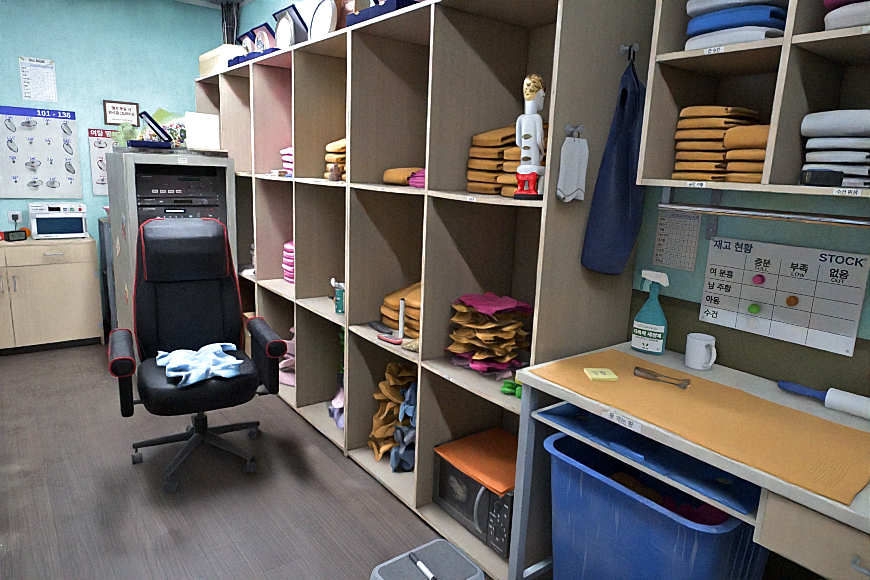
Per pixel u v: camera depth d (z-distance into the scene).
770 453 1.201
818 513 1.057
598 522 1.510
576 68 1.613
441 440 2.375
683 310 1.861
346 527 2.273
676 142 1.625
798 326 1.586
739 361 1.732
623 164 1.754
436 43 1.998
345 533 2.236
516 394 1.894
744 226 1.686
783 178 1.344
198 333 2.804
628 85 1.666
